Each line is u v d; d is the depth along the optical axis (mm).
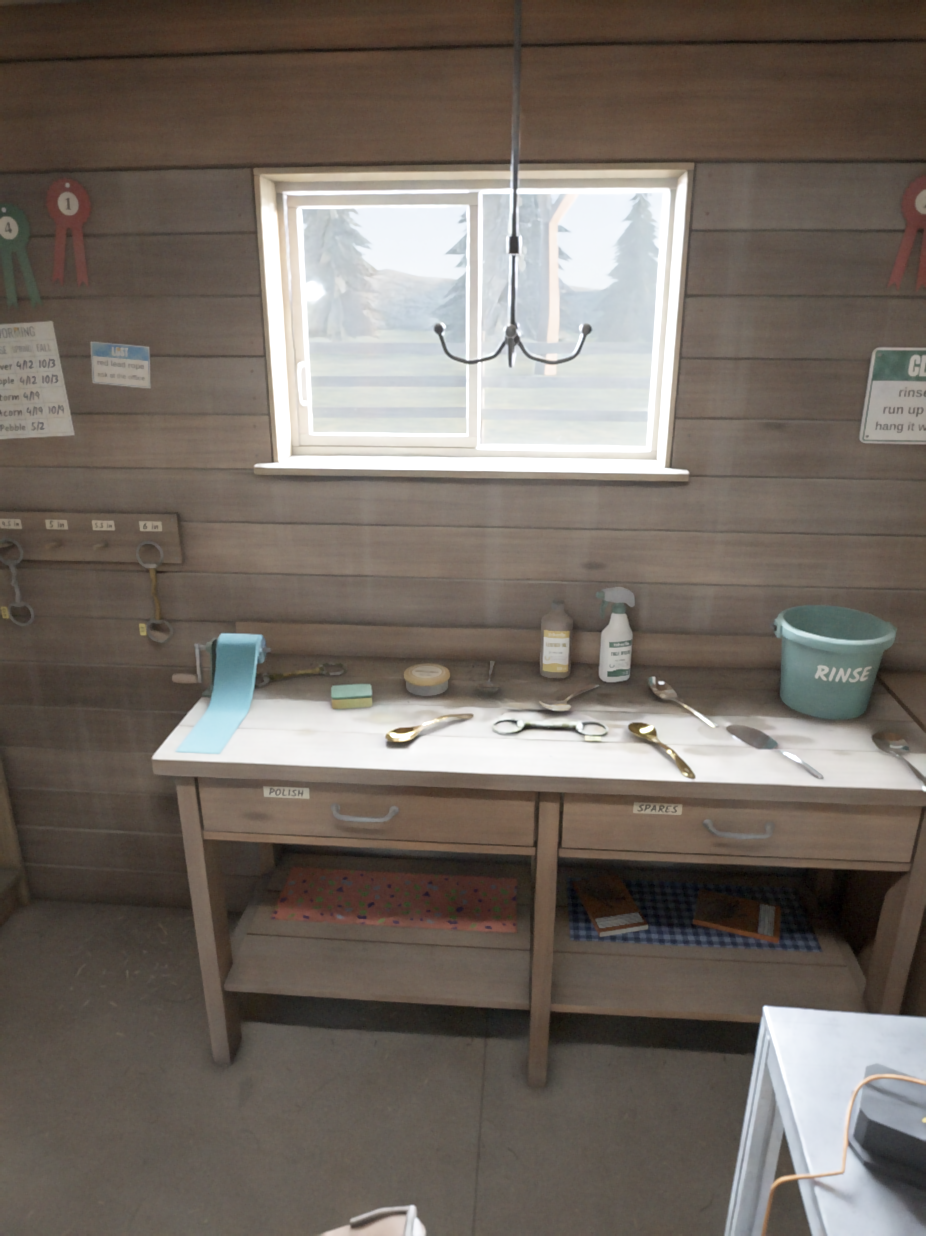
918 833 1762
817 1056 1042
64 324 2098
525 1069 2127
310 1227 1755
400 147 1906
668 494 2122
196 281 2039
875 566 2141
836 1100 983
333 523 2219
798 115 1822
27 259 2049
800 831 1775
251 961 2133
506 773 1744
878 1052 1046
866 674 1920
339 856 2541
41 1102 2030
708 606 2212
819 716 1968
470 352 2172
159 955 2500
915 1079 928
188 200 1978
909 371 1972
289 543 2245
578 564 2202
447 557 2224
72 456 2213
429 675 2099
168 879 2655
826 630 2099
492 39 1818
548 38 1809
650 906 2327
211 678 2086
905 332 1951
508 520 2177
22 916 2655
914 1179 882
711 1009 1985
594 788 1739
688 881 2429
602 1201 1808
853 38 1768
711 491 2111
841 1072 1019
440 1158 1902
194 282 2040
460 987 2053
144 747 2496
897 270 1906
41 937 2567
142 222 2002
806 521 2117
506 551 2205
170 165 1957
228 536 2252
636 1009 1989
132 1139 1941
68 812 2601
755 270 1933
